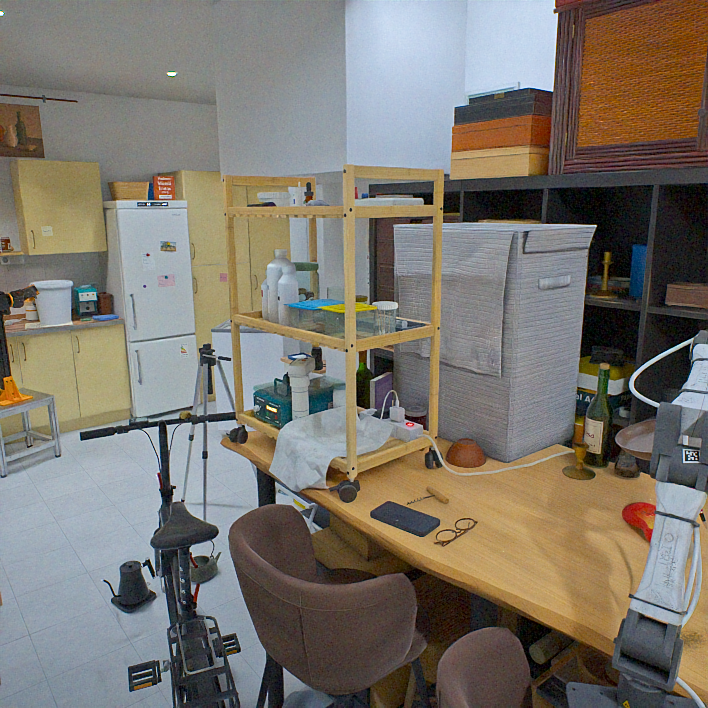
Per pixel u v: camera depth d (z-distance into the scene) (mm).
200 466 4336
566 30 1824
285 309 1709
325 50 2316
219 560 3177
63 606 2816
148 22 3202
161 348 5242
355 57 2254
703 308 1715
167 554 2153
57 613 2767
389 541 1385
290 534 1686
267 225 5736
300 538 1708
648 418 1891
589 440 1741
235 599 2859
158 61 4056
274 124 2671
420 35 2422
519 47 2380
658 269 1763
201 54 3883
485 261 1712
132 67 4221
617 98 1744
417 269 1942
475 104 2126
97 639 2598
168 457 2279
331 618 1290
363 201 1617
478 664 1132
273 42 2582
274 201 1771
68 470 4286
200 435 4928
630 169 1739
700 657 1015
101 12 3030
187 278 5273
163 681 2364
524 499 1569
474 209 2287
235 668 2429
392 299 2655
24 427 4658
